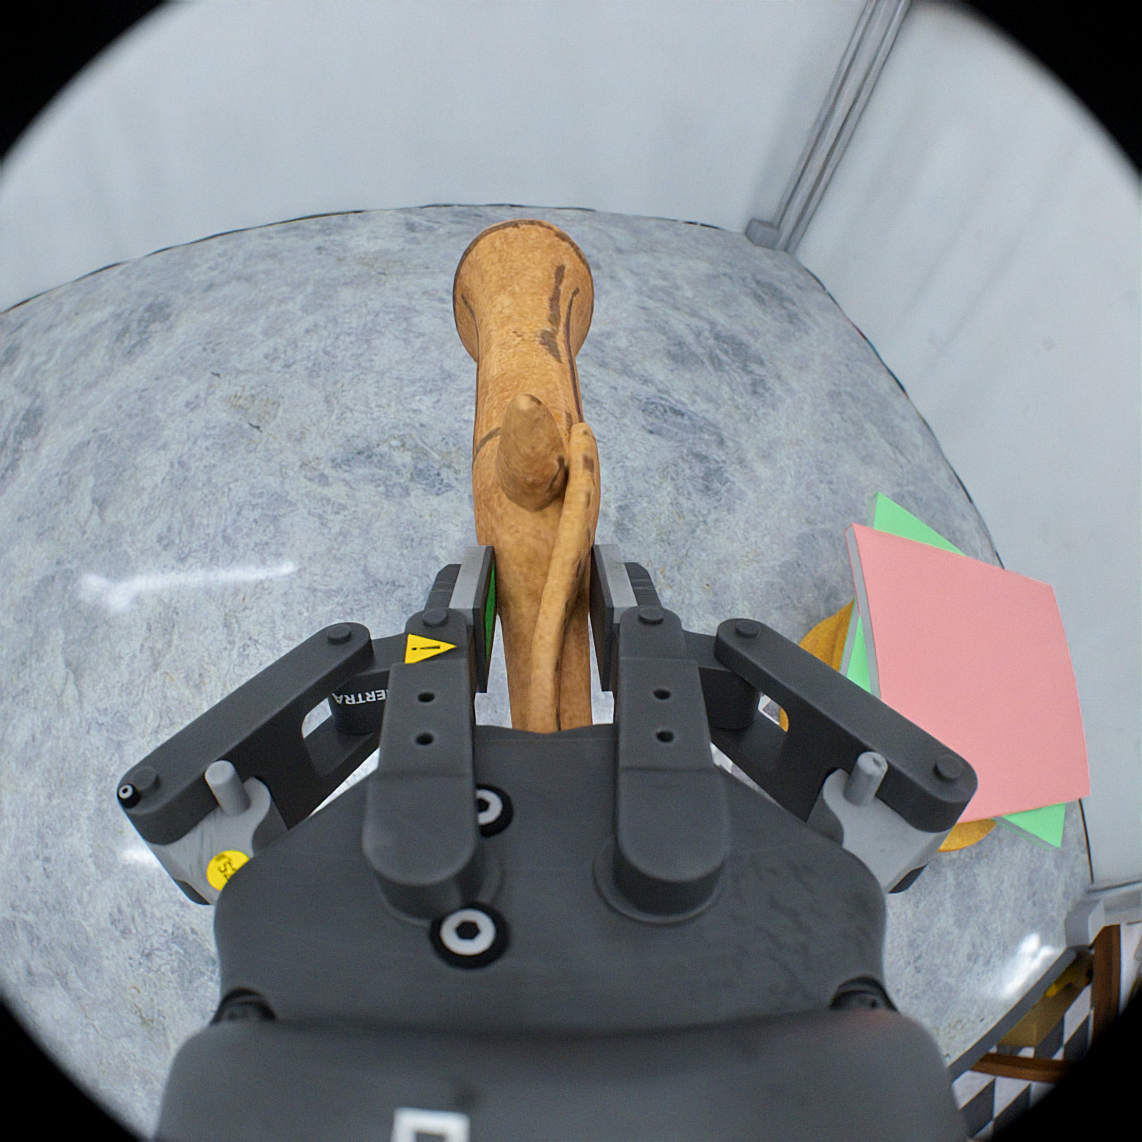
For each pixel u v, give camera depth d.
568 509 0.130
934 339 0.527
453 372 0.450
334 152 0.494
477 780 0.069
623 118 0.531
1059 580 0.407
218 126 0.390
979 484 0.506
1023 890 0.304
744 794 0.066
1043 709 0.248
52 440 0.346
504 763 0.072
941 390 0.535
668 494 0.425
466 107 0.485
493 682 0.331
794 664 0.091
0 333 0.401
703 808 0.054
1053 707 0.250
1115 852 0.292
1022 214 0.331
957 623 0.263
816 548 0.429
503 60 0.431
